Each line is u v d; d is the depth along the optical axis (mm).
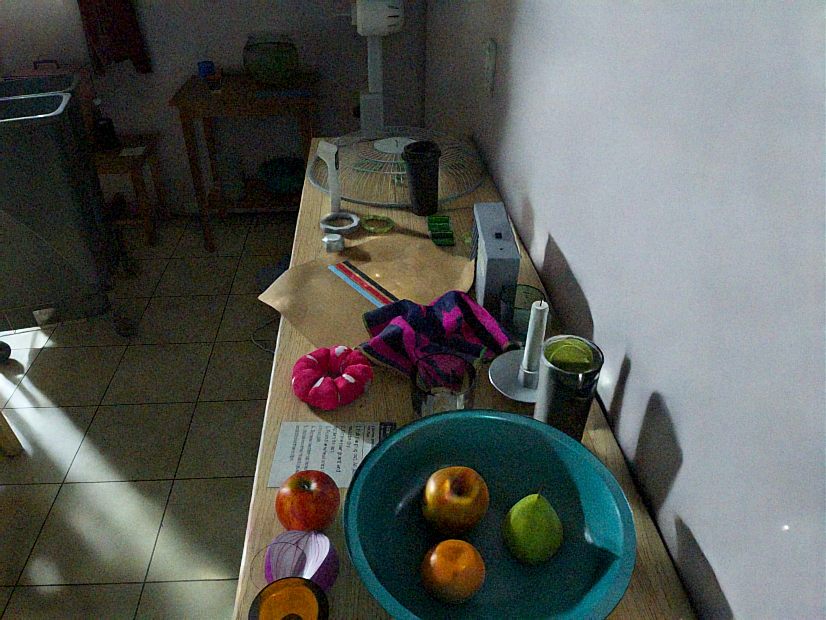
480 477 627
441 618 547
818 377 407
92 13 2515
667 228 615
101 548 1558
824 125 391
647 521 656
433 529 641
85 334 2323
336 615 568
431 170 1203
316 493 615
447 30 2092
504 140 1316
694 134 555
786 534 443
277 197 2847
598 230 802
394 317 915
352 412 794
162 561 1532
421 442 673
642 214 671
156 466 1791
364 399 814
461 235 1202
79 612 1412
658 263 638
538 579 591
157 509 1664
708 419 550
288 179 2743
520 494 668
